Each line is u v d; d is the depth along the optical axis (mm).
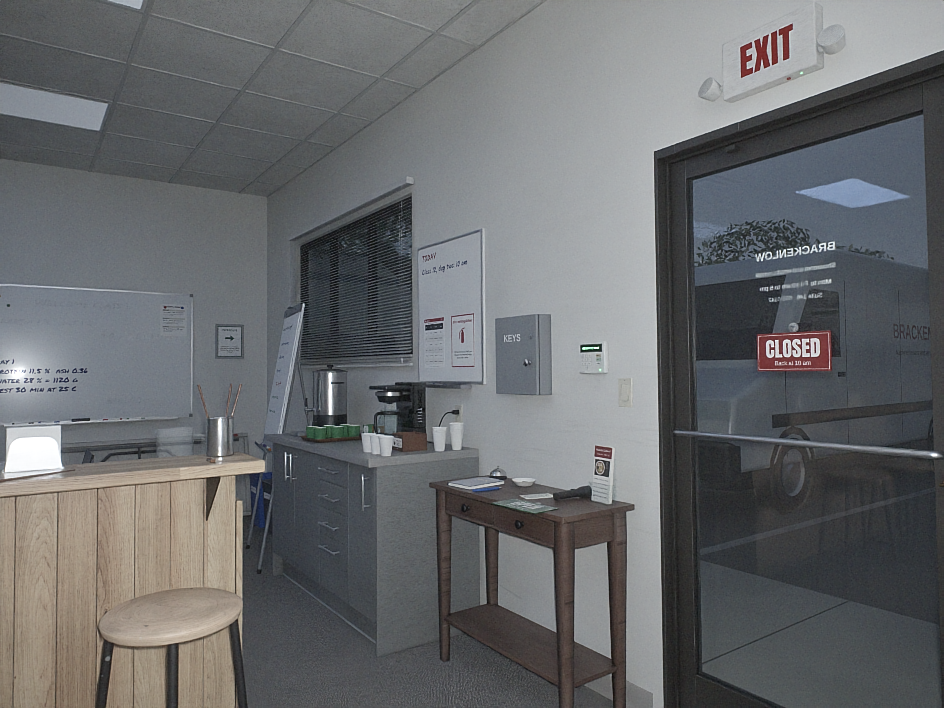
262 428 6192
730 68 2142
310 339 5247
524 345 2933
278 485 4132
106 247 5493
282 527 4061
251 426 6134
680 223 2424
